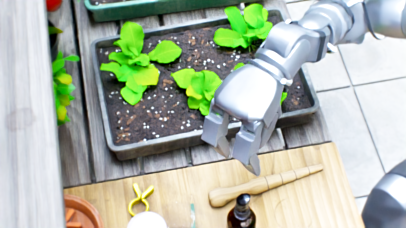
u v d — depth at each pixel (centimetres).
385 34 112.1
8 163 57.2
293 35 100.6
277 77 99.0
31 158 57.4
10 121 59.4
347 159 219.8
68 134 130.4
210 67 132.5
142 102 128.7
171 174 125.7
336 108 230.0
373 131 225.1
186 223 120.6
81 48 141.2
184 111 127.6
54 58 132.3
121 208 122.2
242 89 99.8
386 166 218.3
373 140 223.7
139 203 122.7
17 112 59.8
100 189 124.2
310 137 129.6
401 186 134.0
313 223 120.4
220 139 103.1
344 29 111.0
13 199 55.5
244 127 99.8
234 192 121.4
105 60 134.4
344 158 220.0
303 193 123.4
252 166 100.8
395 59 240.5
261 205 122.3
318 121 131.4
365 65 239.2
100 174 125.9
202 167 126.4
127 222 120.8
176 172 125.9
